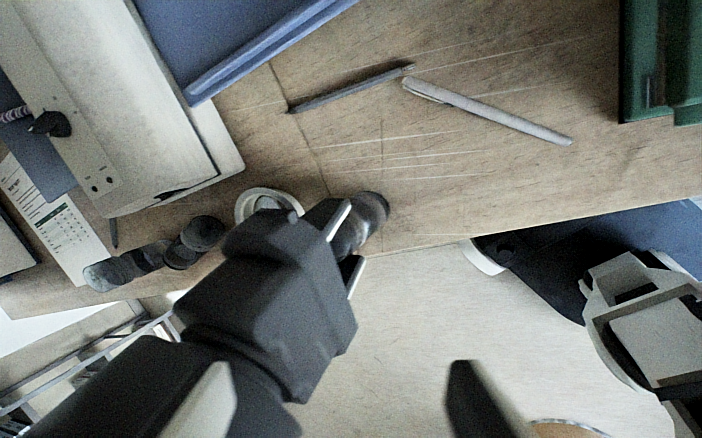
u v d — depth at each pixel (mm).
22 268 639
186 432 66
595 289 662
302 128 307
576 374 1228
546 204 251
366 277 1436
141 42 271
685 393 383
